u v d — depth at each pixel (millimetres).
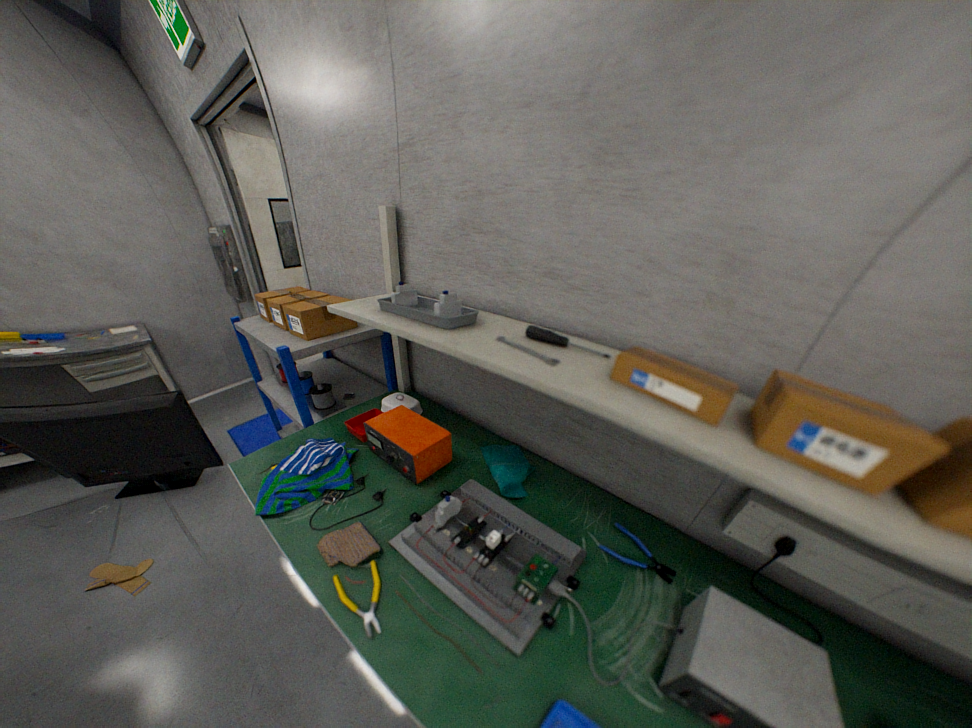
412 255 943
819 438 342
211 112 1353
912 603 467
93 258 1805
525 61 485
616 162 494
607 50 415
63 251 1725
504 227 707
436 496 842
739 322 507
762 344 498
